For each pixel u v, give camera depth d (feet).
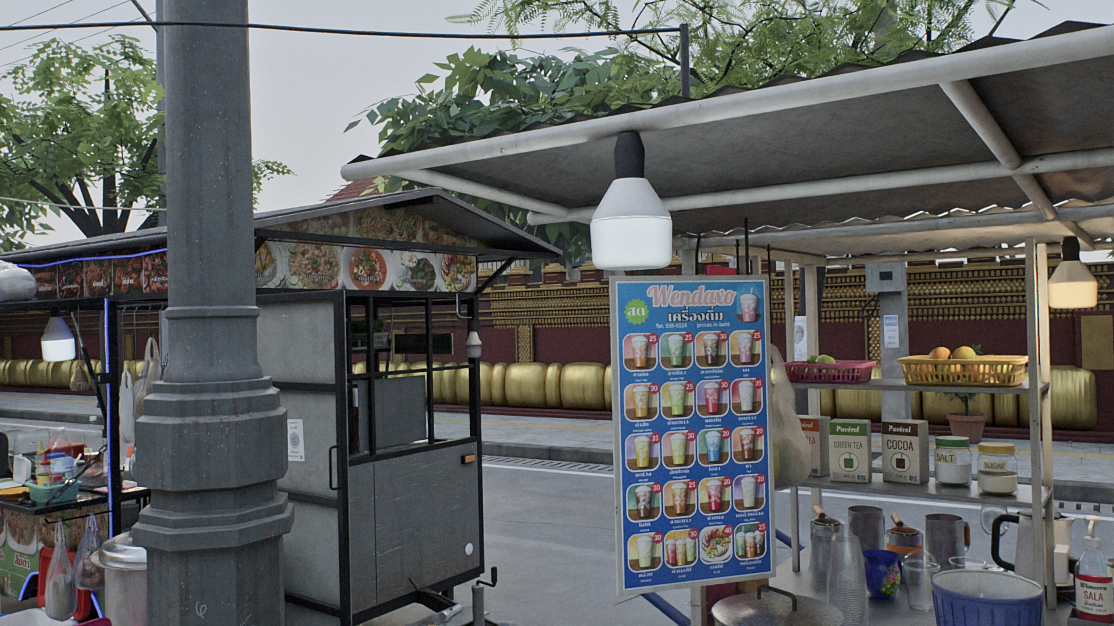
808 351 9.920
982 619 6.363
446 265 14.807
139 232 14.441
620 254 3.521
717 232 7.284
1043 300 7.588
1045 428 7.585
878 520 9.121
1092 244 8.524
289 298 10.069
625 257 3.515
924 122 3.831
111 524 12.703
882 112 3.735
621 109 3.740
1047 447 7.577
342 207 11.545
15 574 14.518
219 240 6.566
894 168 4.800
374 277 13.445
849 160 4.606
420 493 14.170
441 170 4.914
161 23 6.390
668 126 3.563
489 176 5.163
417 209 14.008
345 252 12.979
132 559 8.947
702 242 7.214
